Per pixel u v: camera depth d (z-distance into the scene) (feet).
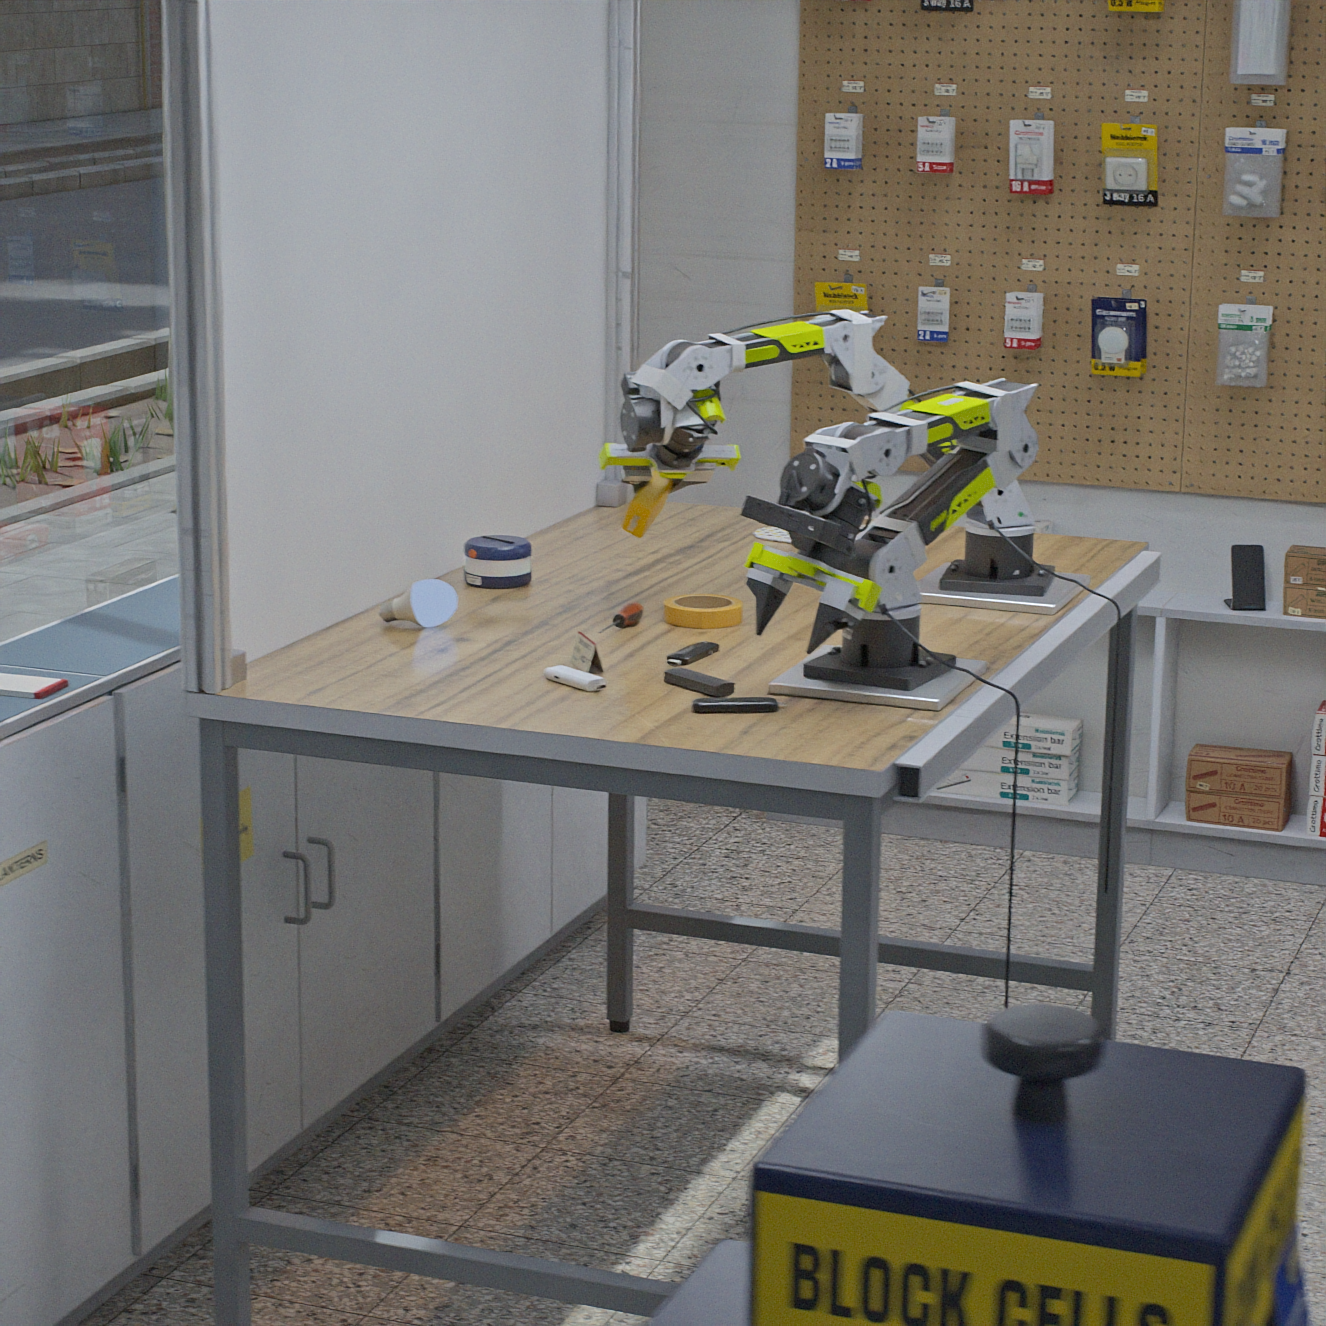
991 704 11.782
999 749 19.518
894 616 11.819
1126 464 19.147
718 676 12.102
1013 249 19.095
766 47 19.442
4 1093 11.778
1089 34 18.626
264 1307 13.068
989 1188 3.433
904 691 11.721
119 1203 12.713
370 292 12.915
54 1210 12.220
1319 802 18.822
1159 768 19.146
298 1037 14.152
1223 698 19.339
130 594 13.794
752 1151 14.780
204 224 11.288
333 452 12.740
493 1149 14.765
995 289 19.193
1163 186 18.674
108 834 12.333
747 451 20.107
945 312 19.222
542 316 14.666
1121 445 19.131
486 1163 14.599
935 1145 3.551
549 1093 15.472
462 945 15.866
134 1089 12.756
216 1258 12.361
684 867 19.161
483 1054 15.988
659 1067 15.839
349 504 12.927
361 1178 14.408
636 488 13.249
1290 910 18.478
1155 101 18.575
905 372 19.525
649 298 20.109
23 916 11.783
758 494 20.148
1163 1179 3.464
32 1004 11.909
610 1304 11.733
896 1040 3.881
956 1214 3.417
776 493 20.101
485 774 11.411
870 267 19.450
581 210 14.990
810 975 17.241
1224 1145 3.562
